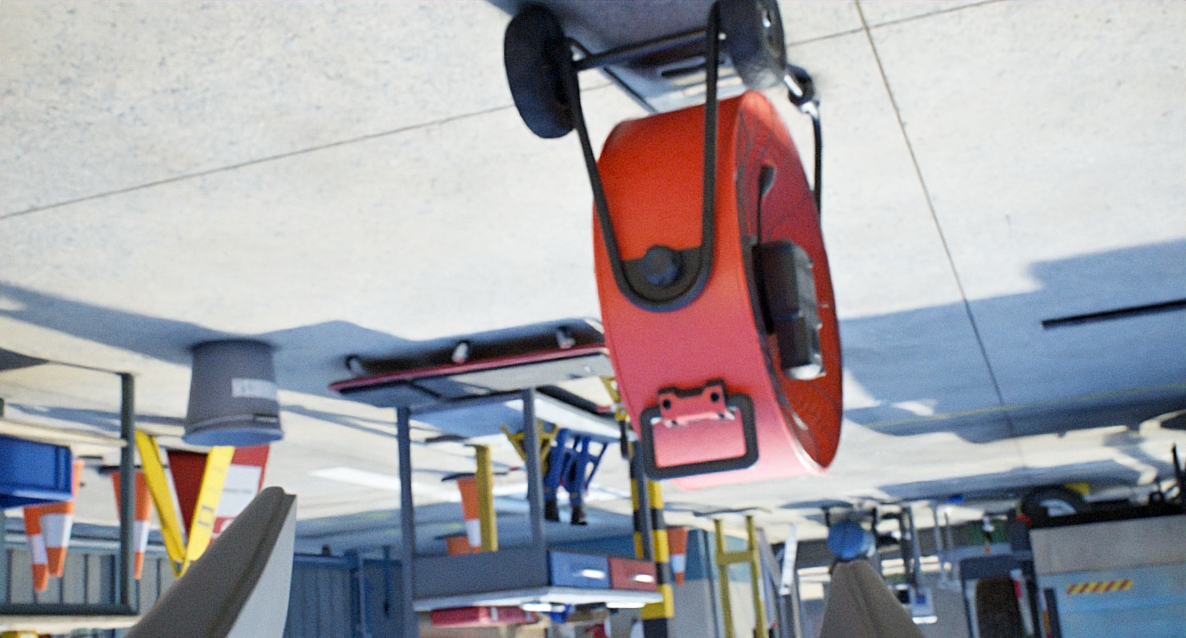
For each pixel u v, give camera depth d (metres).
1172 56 2.570
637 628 8.173
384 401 4.657
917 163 3.081
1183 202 3.510
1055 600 6.641
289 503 0.111
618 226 2.068
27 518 6.472
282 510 0.109
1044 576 6.671
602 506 9.611
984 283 4.179
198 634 0.090
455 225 3.217
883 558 14.402
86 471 6.304
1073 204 3.450
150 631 0.090
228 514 5.785
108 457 5.979
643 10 2.214
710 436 2.091
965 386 5.963
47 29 2.115
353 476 7.153
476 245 3.384
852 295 4.193
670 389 2.040
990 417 6.926
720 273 1.988
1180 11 2.382
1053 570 6.664
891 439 7.430
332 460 6.572
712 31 2.022
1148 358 5.654
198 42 2.198
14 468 4.037
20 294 3.480
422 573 4.832
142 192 2.839
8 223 2.957
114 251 3.202
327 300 3.769
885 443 7.569
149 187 2.814
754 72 1.987
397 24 2.193
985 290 4.268
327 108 2.495
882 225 3.495
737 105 2.134
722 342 2.000
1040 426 7.400
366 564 11.596
